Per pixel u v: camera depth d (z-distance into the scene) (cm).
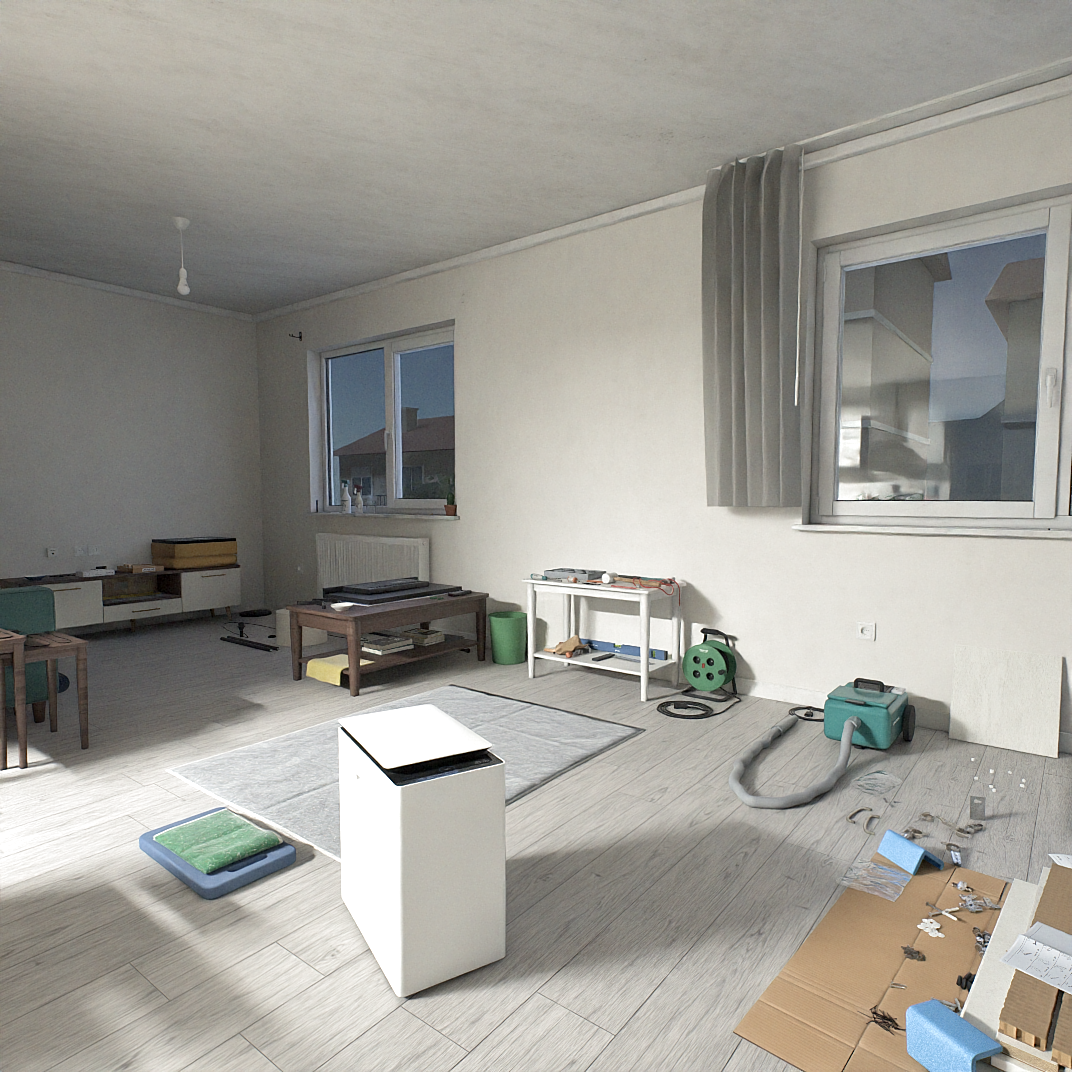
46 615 316.6
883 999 144.3
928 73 265.3
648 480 390.6
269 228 415.8
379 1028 137.0
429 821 144.4
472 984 148.9
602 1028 136.8
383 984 149.1
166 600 529.7
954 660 301.3
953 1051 120.8
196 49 250.1
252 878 187.8
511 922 170.2
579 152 323.6
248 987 148.5
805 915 173.1
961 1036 122.3
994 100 281.1
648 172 343.8
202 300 569.9
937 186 299.0
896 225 313.3
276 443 613.2
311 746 287.7
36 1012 142.2
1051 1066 116.8
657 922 170.2
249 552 625.9
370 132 305.9
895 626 317.7
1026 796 241.4
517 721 318.3
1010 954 140.3
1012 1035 122.1
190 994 146.6
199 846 197.3
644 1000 144.2
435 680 390.1
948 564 303.7
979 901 178.1
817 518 347.6
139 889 185.4
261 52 251.5
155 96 279.5
